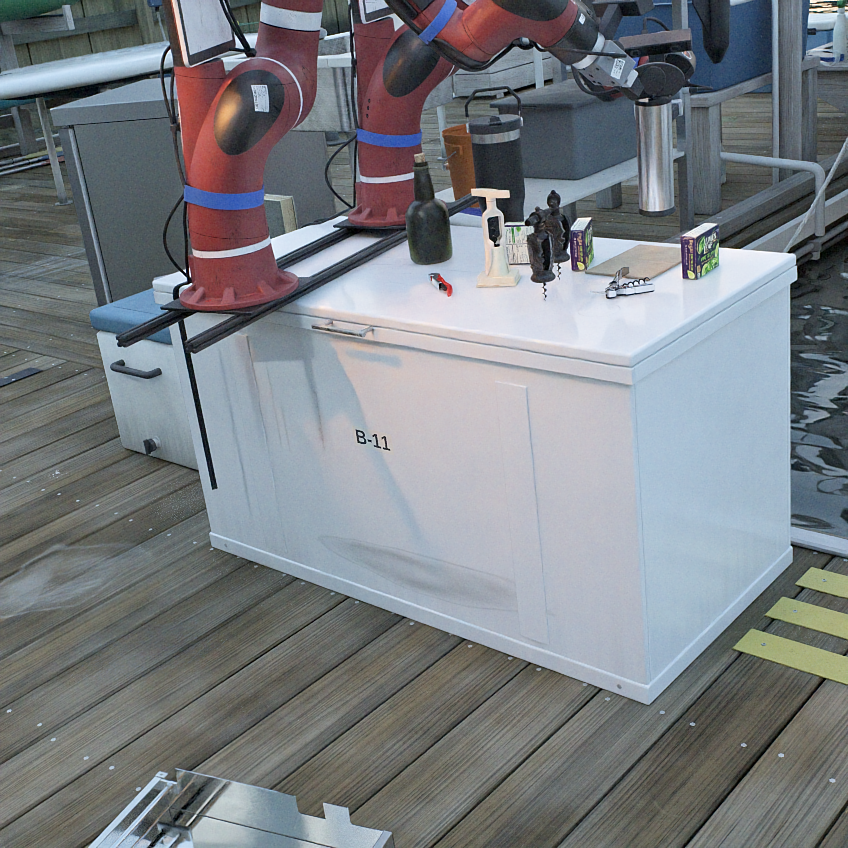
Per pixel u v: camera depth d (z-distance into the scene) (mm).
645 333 1753
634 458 1759
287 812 1714
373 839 1660
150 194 3710
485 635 2115
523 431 1877
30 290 4902
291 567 2433
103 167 3718
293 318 2132
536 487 1908
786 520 2219
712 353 1887
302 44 2087
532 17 1844
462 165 3830
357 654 2154
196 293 2068
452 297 2033
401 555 2194
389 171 2451
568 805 1728
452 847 1678
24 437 3355
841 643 2012
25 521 2840
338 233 2483
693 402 1867
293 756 1906
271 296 2043
